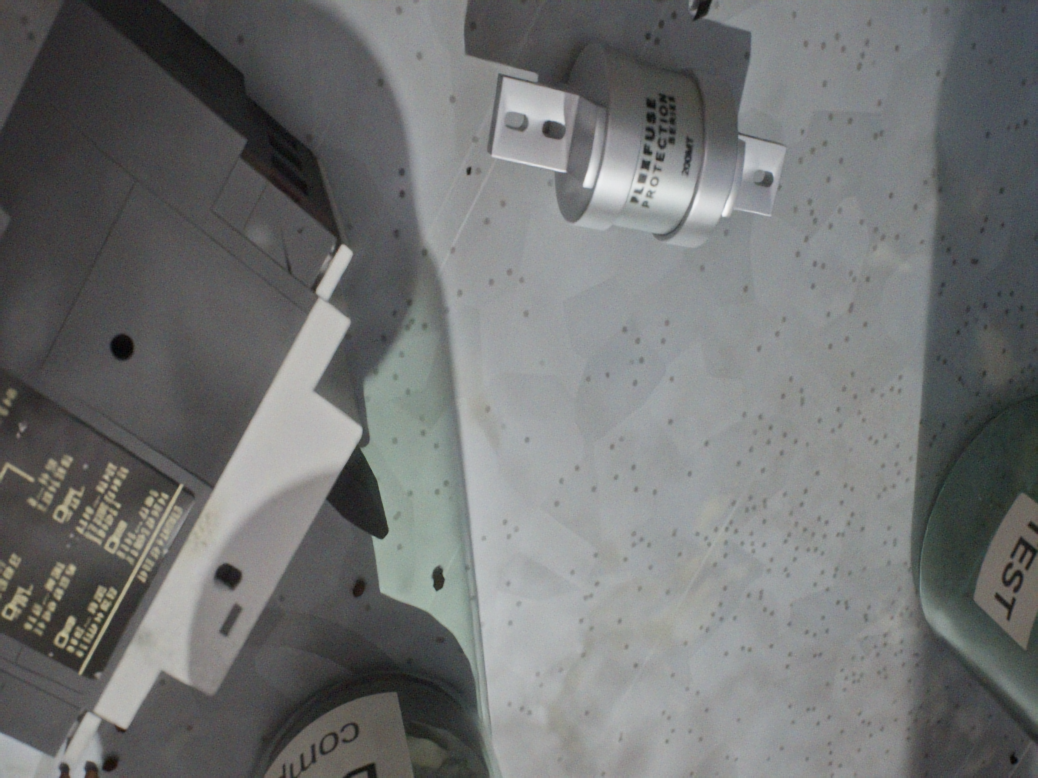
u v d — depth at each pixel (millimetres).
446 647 240
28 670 153
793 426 250
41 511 146
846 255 239
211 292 143
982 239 250
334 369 169
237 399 149
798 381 247
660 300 228
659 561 251
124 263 139
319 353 151
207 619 159
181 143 136
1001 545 244
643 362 232
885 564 274
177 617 157
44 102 130
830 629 276
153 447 148
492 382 222
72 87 130
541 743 258
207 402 148
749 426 246
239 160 139
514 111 204
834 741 290
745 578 261
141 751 224
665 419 238
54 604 151
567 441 232
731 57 215
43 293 137
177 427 148
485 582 237
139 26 143
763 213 210
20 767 216
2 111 177
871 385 254
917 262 246
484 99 202
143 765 225
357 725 215
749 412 245
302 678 230
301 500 157
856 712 289
